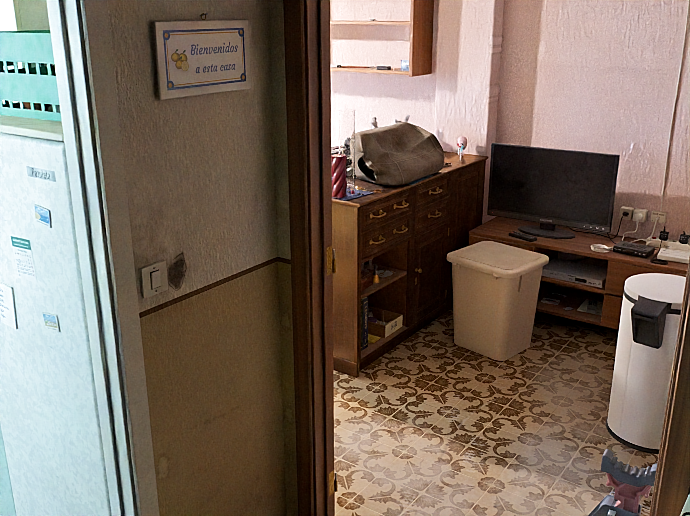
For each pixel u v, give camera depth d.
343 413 3.421
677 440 1.644
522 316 3.919
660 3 3.869
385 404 3.496
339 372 3.806
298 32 1.957
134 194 1.752
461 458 3.075
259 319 2.226
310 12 1.948
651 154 4.095
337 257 3.620
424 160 3.916
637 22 3.958
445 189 4.181
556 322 4.394
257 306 2.206
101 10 1.572
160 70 1.726
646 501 2.802
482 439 3.209
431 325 4.362
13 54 1.936
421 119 4.886
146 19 1.687
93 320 1.811
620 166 4.211
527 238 4.195
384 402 3.514
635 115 4.090
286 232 2.192
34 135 1.784
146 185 1.776
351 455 3.100
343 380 3.724
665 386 3.003
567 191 4.192
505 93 4.498
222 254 2.040
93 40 1.570
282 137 2.103
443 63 4.556
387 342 3.948
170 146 1.815
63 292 1.895
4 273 2.049
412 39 4.487
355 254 3.547
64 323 1.933
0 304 2.097
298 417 2.357
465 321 4.011
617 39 4.040
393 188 3.739
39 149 1.787
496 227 4.470
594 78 4.166
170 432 2.001
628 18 3.979
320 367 2.303
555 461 3.051
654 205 4.158
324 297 2.232
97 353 1.840
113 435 1.892
